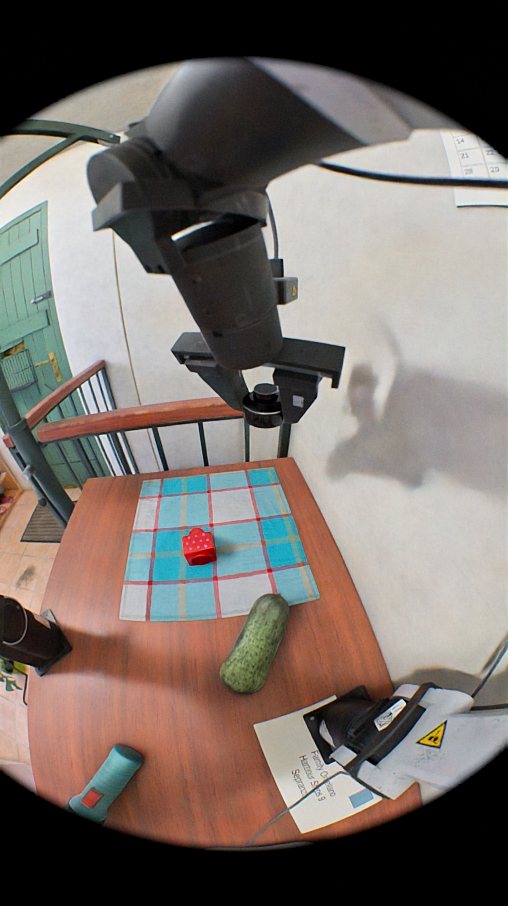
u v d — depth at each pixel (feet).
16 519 4.081
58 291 2.537
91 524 1.292
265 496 1.497
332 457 1.194
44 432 1.429
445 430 0.468
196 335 0.612
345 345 0.902
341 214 0.580
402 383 0.614
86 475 5.082
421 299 0.432
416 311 0.468
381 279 0.558
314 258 0.932
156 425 1.622
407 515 0.643
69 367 3.451
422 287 0.409
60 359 3.317
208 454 5.250
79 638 0.702
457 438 0.428
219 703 0.553
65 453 4.581
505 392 0.261
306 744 0.363
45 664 0.514
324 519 1.328
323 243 0.801
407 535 0.638
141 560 1.112
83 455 1.685
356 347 0.826
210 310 0.351
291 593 0.965
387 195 0.321
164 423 1.600
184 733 0.423
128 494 1.526
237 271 0.287
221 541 1.227
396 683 0.498
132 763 0.220
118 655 0.681
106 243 2.281
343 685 0.568
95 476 1.843
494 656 0.165
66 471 4.836
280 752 0.346
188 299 0.349
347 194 0.476
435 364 0.461
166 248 0.223
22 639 0.438
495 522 0.301
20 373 2.911
